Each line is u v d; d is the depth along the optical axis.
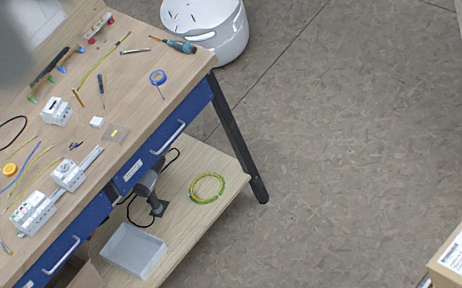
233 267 4.374
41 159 3.833
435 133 4.489
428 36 4.832
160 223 4.359
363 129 4.614
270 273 4.304
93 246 4.388
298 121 4.749
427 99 4.612
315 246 4.320
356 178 4.466
